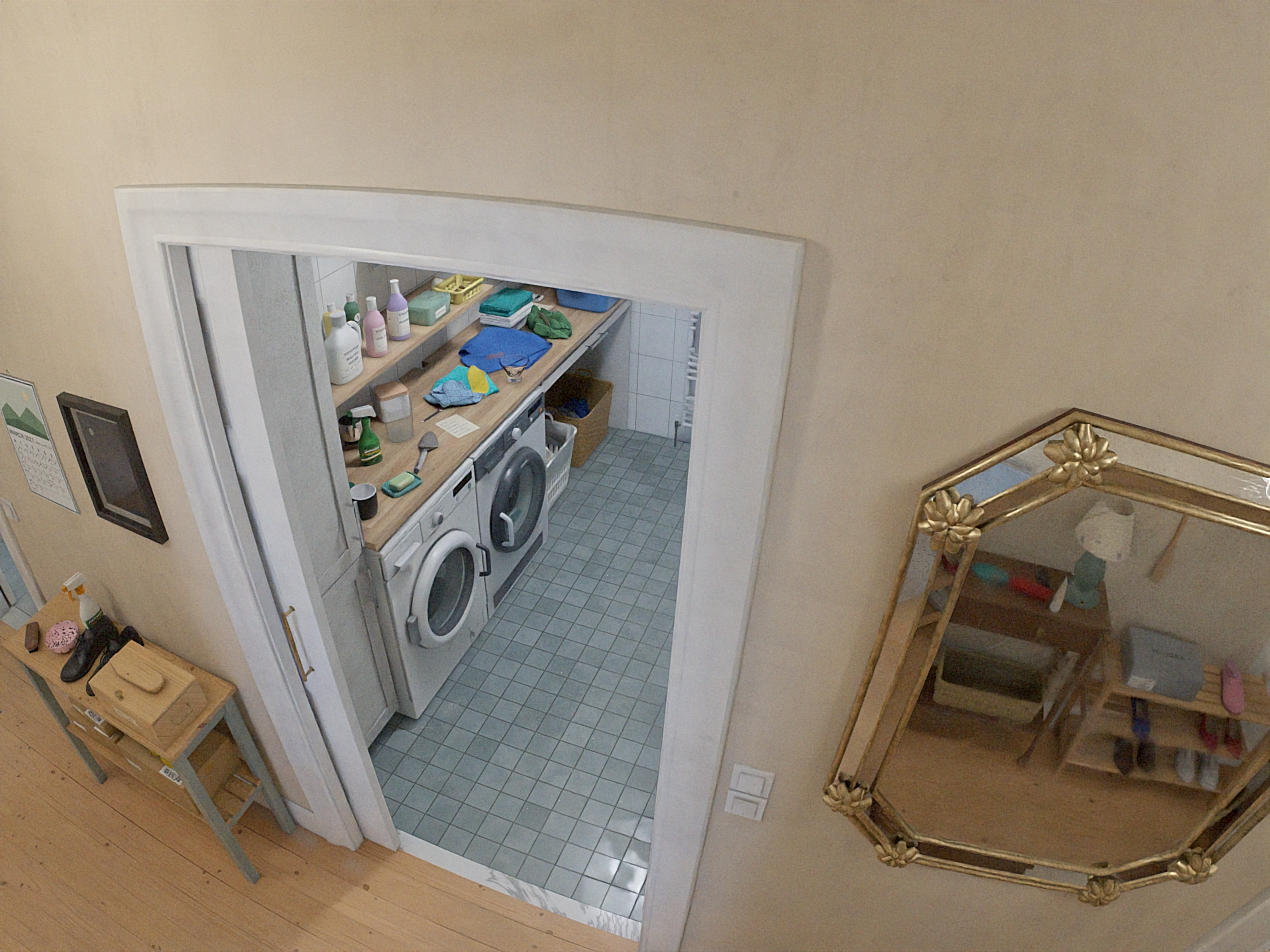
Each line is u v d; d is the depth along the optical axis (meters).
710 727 1.443
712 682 1.375
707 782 1.541
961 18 0.717
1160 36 0.640
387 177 1.085
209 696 2.079
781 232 0.939
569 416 4.512
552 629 3.455
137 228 1.299
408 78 0.986
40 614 2.269
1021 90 0.736
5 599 3.360
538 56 0.914
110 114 1.192
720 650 1.325
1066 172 0.765
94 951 2.054
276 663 1.959
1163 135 0.693
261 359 1.496
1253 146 0.657
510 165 1.013
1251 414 0.807
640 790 2.802
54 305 1.555
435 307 2.981
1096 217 0.777
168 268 1.343
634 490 4.299
